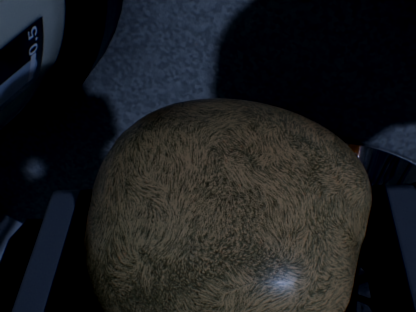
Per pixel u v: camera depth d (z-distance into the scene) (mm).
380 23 249
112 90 302
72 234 111
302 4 252
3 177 359
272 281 95
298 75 272
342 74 267
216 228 97
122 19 277
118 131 317
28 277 104
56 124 325
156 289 98
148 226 100
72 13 249
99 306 109
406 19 246
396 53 255
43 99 290
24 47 219
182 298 97
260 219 97
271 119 109
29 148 340
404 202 111
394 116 273
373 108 273
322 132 111
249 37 267
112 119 313
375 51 257
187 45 277
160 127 108
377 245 115
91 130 321
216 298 96
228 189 100
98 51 263
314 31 258
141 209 101
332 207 102
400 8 244
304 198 100
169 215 99
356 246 106
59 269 105
